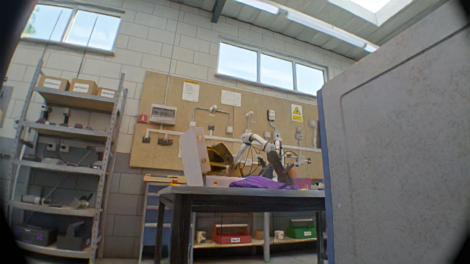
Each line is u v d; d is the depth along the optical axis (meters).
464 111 0.215
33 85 1.897
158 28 3.051
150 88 2.729
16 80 2.169
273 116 3.224
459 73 0.223
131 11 2.965
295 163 1.373
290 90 3.543
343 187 0.374
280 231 2.672
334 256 0.368
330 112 0.431
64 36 2.570
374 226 0.307
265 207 0.582
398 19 3.394
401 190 0.279
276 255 2.613
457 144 0.220
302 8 3.389
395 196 0.285
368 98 0.352
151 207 2.010
